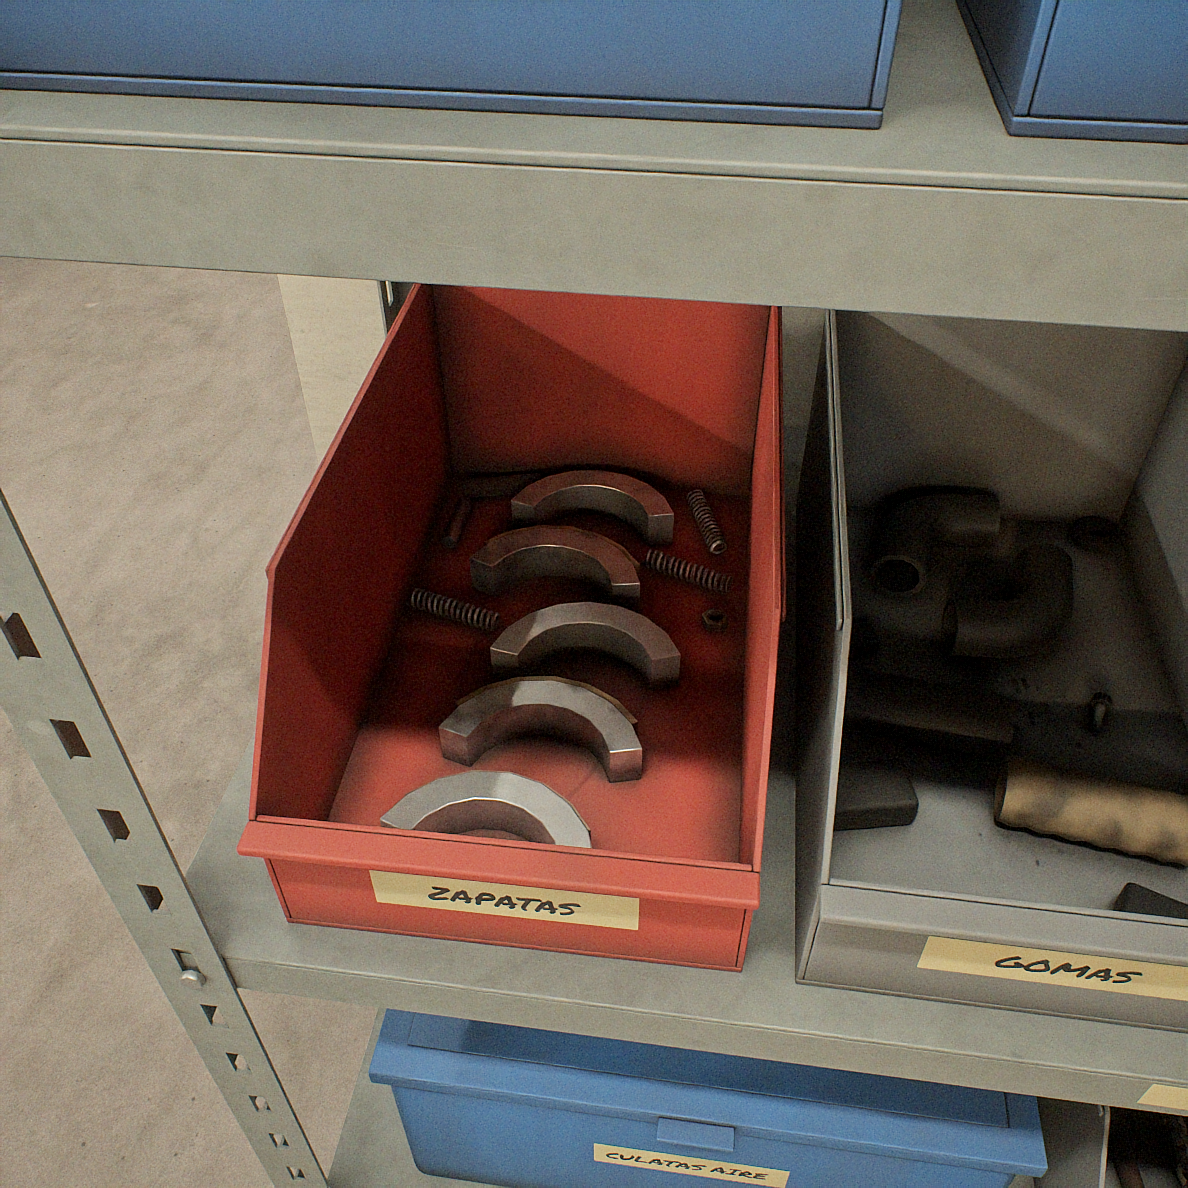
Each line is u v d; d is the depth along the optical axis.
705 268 0.223
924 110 0.228
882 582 0.623
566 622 0.574
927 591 0.626
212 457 1.586
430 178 0.218
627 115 0.224
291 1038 0.944
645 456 0.682
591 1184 0.714
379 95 0.228
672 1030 0.453
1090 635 0.599
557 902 0.435
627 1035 0.462
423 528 0.644
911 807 0.495
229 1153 0.874
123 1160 0.870
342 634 0.510
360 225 0.227
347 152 0.217
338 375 0.790
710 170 0.209
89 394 1.713
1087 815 0.482
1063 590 0.582
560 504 0.668
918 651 0.590
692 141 0.215
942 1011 0.444
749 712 0.500
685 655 0.589
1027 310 0.219
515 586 0.630
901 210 0.209
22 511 1.492
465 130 0.220
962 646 0.569
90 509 1.495
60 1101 0.905
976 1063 0.436
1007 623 0.565
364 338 0.766
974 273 0.216
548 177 0.214
